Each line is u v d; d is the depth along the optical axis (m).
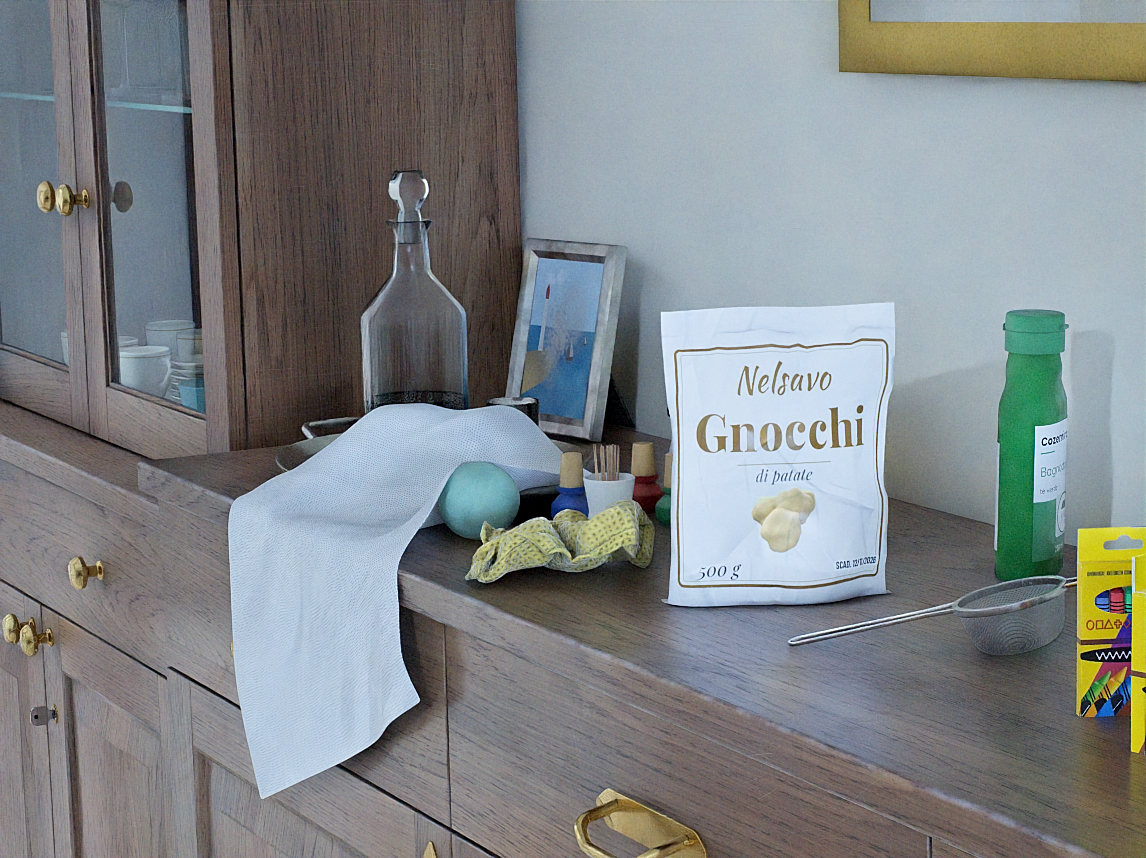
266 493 2.284
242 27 2.607
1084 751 1.507
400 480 2.248
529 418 2.300
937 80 2.152
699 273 2.497
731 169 2.432
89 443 2.979
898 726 1.566
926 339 2.199
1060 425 1.909
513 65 2.747
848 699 1.626
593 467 2.374
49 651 3.013
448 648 1.988
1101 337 2.008
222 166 2.617
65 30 2.964
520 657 1.887
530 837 1.901
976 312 2.138
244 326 2.648
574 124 2.676
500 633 1.879
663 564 2.010
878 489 1.873
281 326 2.666
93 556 2.846
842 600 1.882
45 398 3.156
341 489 2.262
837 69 2.272
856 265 2.276
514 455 2.265
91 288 2.973
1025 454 1.894
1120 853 1.333
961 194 2.140
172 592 2.495
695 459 1.851
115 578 2.790
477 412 2.278
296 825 2.304
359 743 2.108
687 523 1.859
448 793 2.014
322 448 2.508
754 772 1.630
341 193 2.677
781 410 1.848
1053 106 2.030
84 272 2.988
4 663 3.182
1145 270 1.958
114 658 2.819
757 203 2.400
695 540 1.860
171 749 2.539
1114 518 2.016
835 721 1.579
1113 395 2.003
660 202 2.546
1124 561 1.565
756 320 1.858
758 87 2.380
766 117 2.373
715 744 1.667
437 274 2.737
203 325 2.687
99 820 2.920
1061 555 1.939
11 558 3.105
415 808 2.078
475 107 2.733
